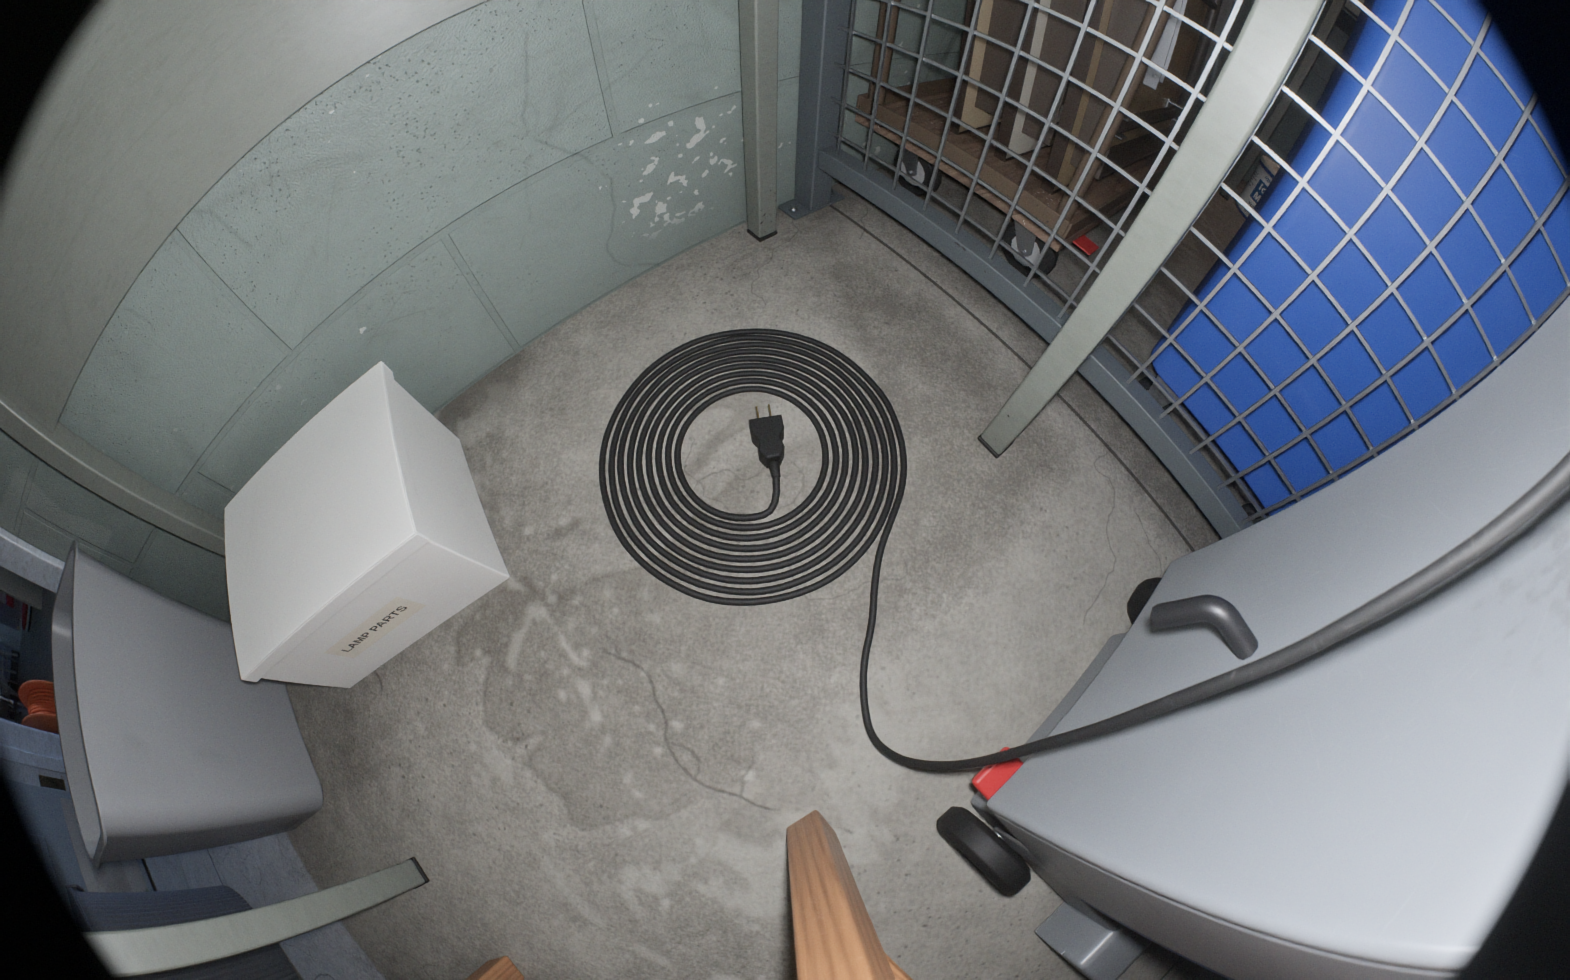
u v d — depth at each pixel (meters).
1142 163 0.581
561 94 0.324
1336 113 0.116
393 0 0.138
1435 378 0.131
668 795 0.357
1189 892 0.080
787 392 0.518
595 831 0.338
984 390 0.527
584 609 0.421
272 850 0.245
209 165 0.111
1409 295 0.132
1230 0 0.293
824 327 0.555
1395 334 0.160
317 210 0.235
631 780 0.361
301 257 0.249
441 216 0.337
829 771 0.370
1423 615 0.057
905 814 0.353
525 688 0.388
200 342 0.199
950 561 0.447
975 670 0.406
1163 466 0.495
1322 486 0.295
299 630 0.248
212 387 0.232
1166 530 0.461
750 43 0.358
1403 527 0.087
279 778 0.249
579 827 0.338
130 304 0.110
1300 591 0.143
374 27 0.144
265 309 0.246
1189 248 0.699
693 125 0.447
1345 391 0.234
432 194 0.314
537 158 0.364
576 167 0.401
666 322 0.555
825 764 0.373
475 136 0.301
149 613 0.167
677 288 0.578
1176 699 0.137
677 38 0.342
